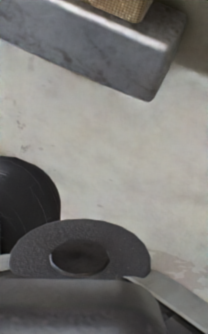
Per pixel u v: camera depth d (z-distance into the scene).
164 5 0.247
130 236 0.163
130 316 0.054
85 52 0.245
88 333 0.053
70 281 0.073
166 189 0.297
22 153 0.308
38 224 0.232
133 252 0.159
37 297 0.059
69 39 0.244
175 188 0.295
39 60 0.279
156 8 0.244
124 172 0.298
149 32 0.238
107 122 0.286
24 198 0.230
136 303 0.058
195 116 0.273
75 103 0.286
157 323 0.056
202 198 0.294
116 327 0.054
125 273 0.154
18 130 0.302
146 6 0.236
